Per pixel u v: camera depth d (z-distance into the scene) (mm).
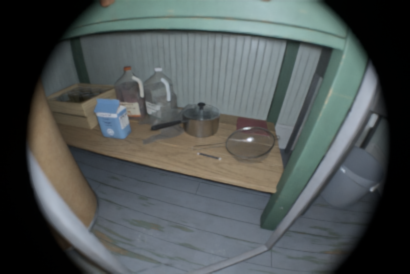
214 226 667
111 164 924
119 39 978
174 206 734
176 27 316
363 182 593
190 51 936
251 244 610
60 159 465
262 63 883
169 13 301
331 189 738
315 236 633
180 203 749
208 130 791
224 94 1041
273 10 260
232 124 943
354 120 247
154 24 321
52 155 427
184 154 698
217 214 714
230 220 693
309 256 565
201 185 843
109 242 573
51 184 419
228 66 937
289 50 748
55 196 156
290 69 797
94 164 913
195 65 978
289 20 263
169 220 677
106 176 847
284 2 247
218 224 675
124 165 926
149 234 619
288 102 971
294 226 674
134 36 949
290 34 277
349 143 273
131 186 808
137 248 570
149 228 640
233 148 753
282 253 580
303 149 406
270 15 266
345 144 270
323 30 255
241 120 973
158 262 537
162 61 1008
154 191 794
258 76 929
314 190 350
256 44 834
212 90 1045
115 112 681
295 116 1010
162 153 696
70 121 823
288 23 266
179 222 672
